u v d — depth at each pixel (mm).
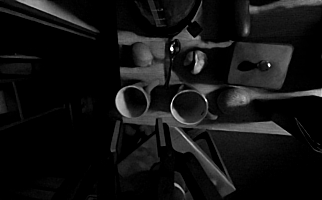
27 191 1636
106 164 105
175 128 580
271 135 1188
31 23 260
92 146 1556
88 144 1558
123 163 669
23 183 1656
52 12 249
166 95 367
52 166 1738
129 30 347
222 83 336
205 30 317
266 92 323
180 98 355
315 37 284
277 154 1214
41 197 1615
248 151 1254
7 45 551
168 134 136
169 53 342
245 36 269
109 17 421
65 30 317
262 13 291
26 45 561
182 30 318
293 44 294
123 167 674
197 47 328
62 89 1460
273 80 256
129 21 342
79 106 1471
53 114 1554
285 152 1198
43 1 232
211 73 335
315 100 280
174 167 116
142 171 659
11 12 215
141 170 659
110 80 1340
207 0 303
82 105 1458
